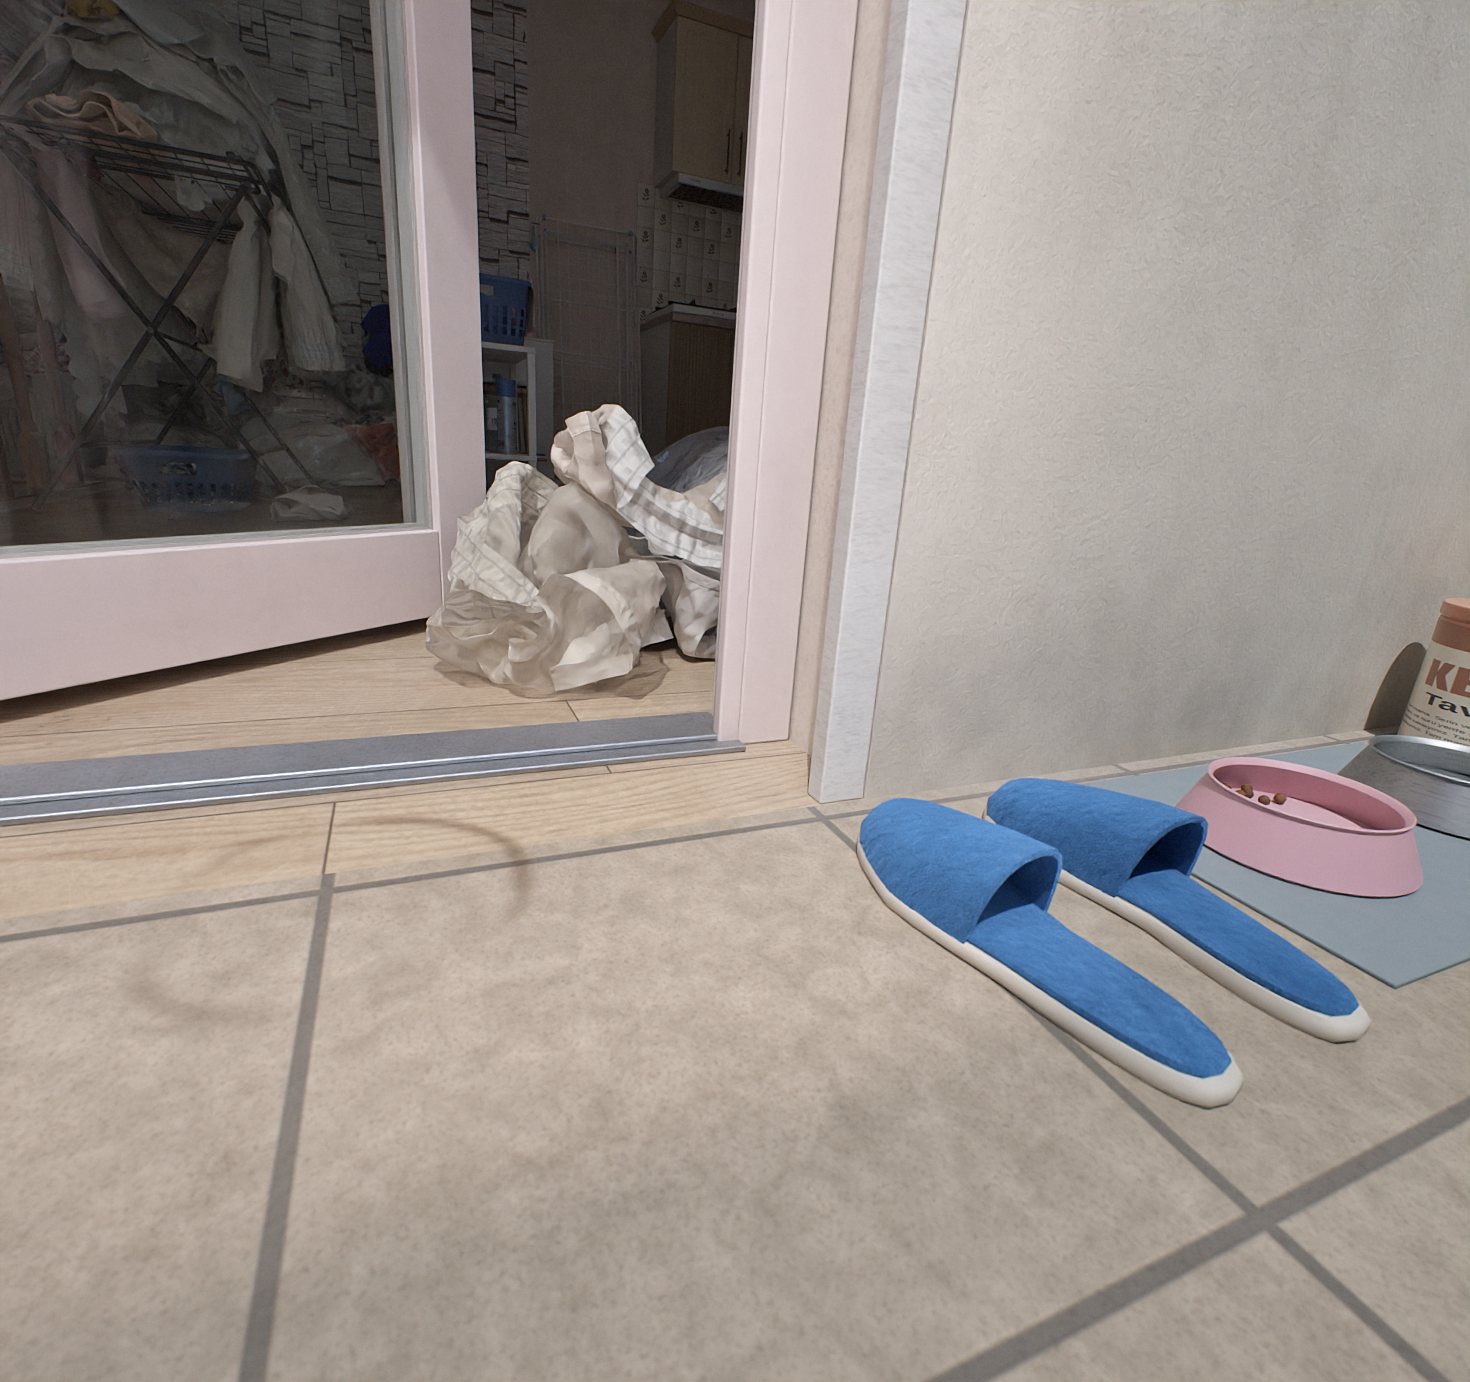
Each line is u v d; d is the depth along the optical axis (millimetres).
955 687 603
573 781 595
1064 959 393
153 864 446
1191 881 480
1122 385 577
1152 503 628
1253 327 613
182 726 646
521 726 685
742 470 613
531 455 2622
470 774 584
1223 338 603
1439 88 614
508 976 375
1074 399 563
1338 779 592
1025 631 615
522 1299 235
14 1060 307
